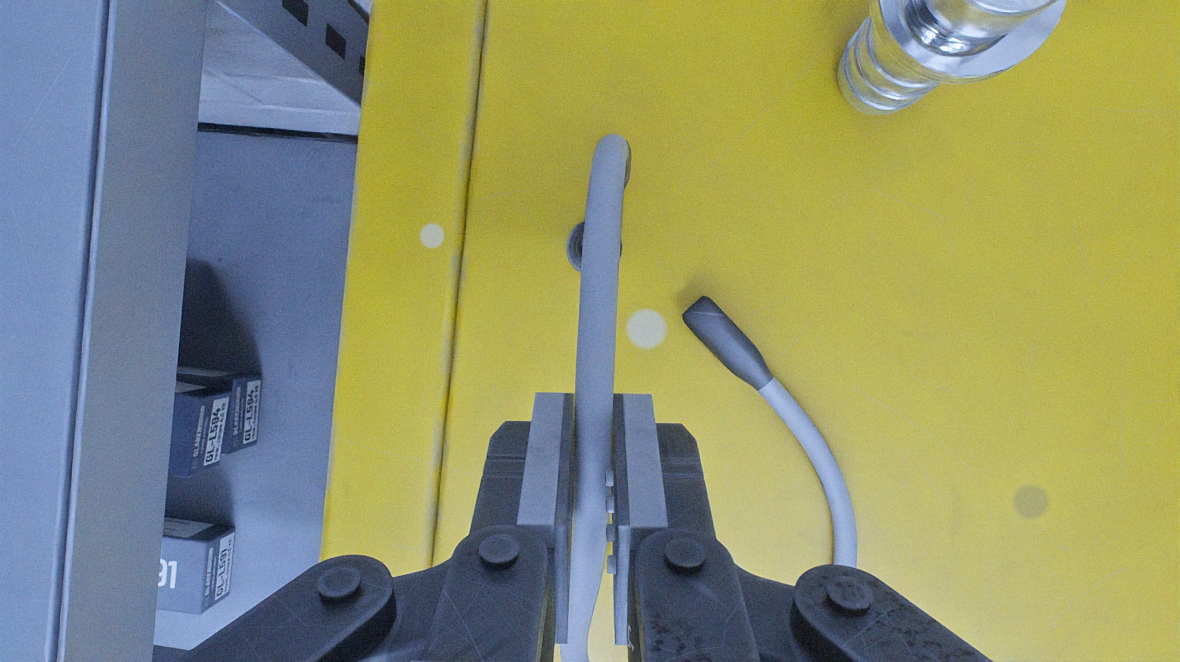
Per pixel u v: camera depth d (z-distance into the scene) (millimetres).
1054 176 227
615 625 110
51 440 195
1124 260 226
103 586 212
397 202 245
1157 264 225
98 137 196
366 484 248
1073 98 226
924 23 168
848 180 232
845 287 233
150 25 207
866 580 91
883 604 88
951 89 229
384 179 245
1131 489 227
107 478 209
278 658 82
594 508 134
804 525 236
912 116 230
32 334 195
